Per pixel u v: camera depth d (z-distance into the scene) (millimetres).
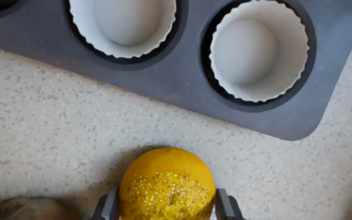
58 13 193
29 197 239
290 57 216
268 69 232
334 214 260
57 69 225
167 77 204
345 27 207
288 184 253
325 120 246
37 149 234
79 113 231
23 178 237
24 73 224
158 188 210
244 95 211
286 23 209
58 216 217
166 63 203
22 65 223
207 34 211
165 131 238
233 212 207
